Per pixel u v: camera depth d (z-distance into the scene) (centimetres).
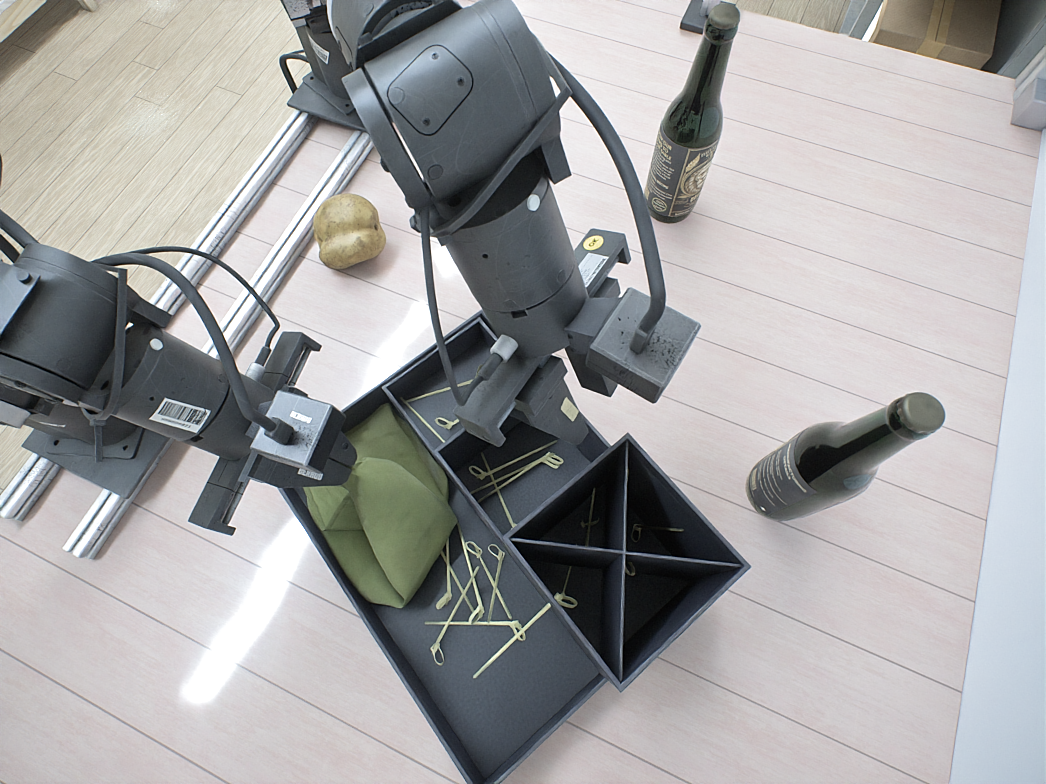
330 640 51.0
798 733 47.4
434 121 21.0
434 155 21.6
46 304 29.1
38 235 158.2
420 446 55.3
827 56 75.7
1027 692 42.0
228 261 66.3
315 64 70.2
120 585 53.2
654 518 49.4
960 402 57.6
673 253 65.0
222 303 64.2
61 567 54.0
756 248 65.0
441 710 48.3
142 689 50.0
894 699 48.1
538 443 56.4
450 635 50.5
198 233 157.0
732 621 50.7
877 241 64.9
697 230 66.1
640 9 80.0
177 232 157.3
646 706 48.4
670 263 64.5
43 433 56.2
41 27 189.8
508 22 20.6
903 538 52.9
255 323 63.2
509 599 51.5
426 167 21.8
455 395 29.0
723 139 71.0
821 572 52.0
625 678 36.4
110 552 54.4
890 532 53.1
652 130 71.8
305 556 53.7
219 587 52.9
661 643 37.3
